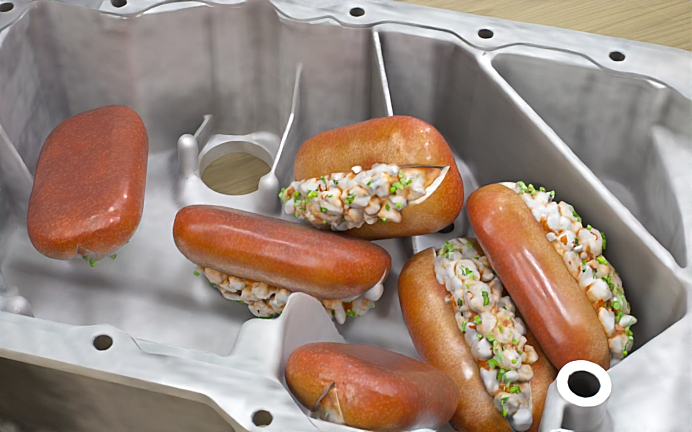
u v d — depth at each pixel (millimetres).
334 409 556
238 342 574
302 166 720
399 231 685
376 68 724
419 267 690
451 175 662
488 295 652
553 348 643
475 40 708
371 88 746
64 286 731
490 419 641
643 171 723
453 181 662
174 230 695
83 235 668
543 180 697
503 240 655
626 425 578
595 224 673
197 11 729
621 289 667
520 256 651
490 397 642
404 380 559
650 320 667
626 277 669
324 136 711
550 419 547
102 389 608
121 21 721
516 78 716
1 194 733
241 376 557
